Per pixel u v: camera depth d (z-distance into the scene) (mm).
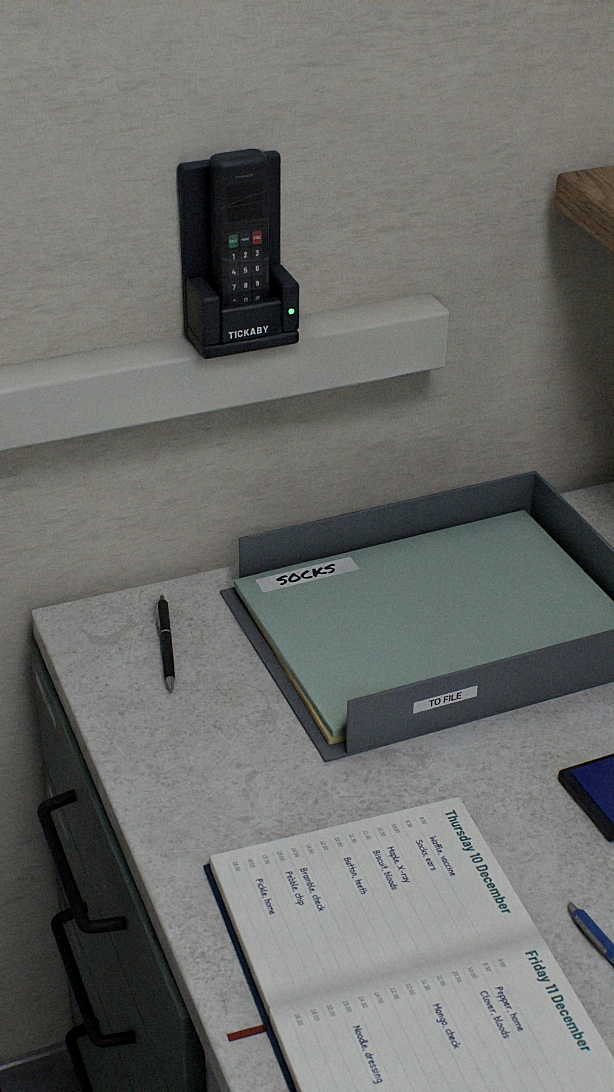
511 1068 1048
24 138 1256
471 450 1607
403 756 1321
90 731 1343
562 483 1680
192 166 1311
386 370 1457
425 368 1472
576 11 1380
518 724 1355
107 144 1285
